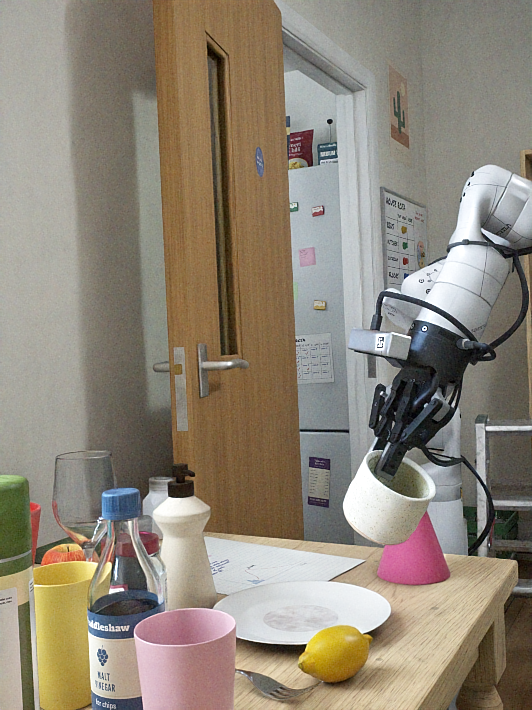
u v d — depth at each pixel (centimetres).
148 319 177.1
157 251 181.0
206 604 90.7
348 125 308.1
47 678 68.6
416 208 356.9
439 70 371.9
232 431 171.4
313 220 335.2
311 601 92.4
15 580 55.7
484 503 245.1
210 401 158.7
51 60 152.1
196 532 91.3
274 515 201.1
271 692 70.2
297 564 110.0
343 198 311.5
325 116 399.9
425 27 374.2
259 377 192.8
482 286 85.2
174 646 53.0
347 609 89.2
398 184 338.9
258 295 194.7
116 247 167.9
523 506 241.8
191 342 149.9
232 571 108.1
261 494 190.7
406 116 351.6
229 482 168.2
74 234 156.3
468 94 365.9
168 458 182.3
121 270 169.1
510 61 356.6
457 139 369.1
